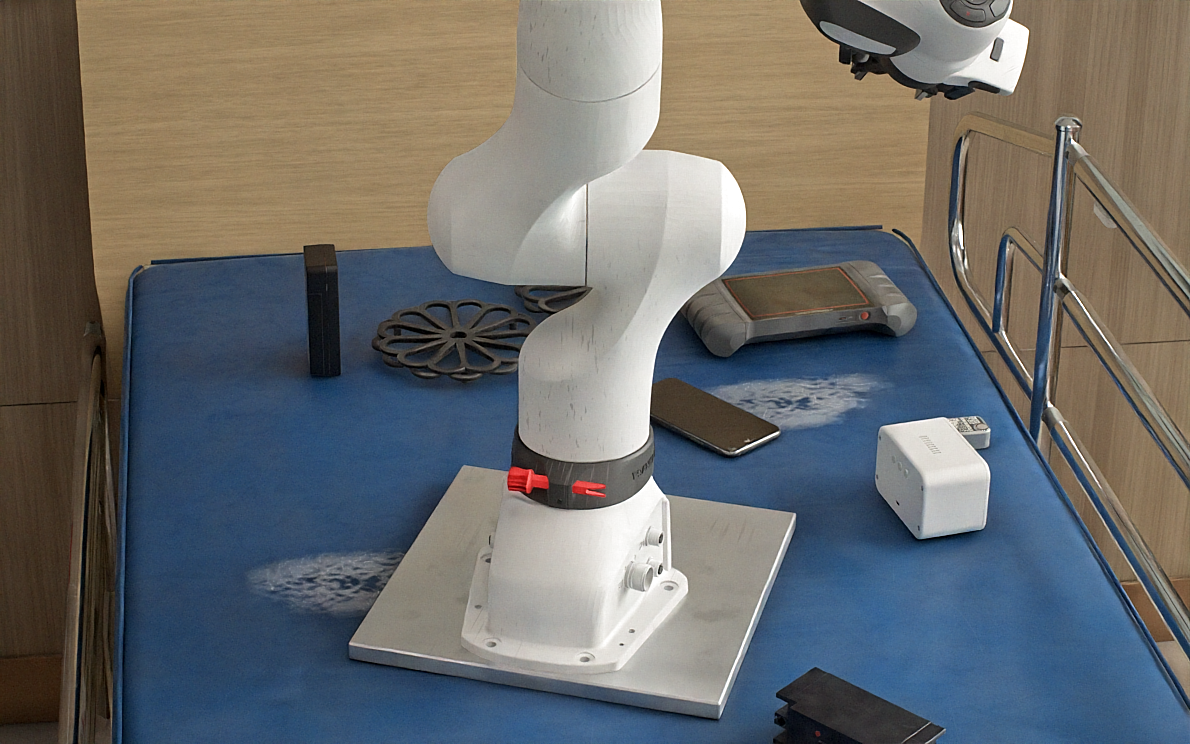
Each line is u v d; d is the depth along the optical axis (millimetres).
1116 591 2295
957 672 2161
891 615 2241
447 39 2890
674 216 2050
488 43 2899
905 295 2814
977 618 2239
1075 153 2514
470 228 2050
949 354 2689
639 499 2174
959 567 2313
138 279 2838
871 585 2283
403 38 2881
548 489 2136
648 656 2139
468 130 2941
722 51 2946
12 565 3237
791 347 2698
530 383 2132
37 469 3183
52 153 3005
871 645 2197
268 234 2958
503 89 2926
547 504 2143
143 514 2376
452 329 2677
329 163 2932
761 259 2889
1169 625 2296
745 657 2173
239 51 2858
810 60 2968
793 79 2975
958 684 2145
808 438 2520
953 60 2248
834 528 2366
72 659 2394
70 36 2946
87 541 2592
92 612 2554
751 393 2606
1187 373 3378
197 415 2539
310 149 2921
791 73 2971
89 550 2581
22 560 3236
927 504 2323
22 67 2953
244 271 2846
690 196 2054
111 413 3165
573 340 2114
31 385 3132
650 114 1964
